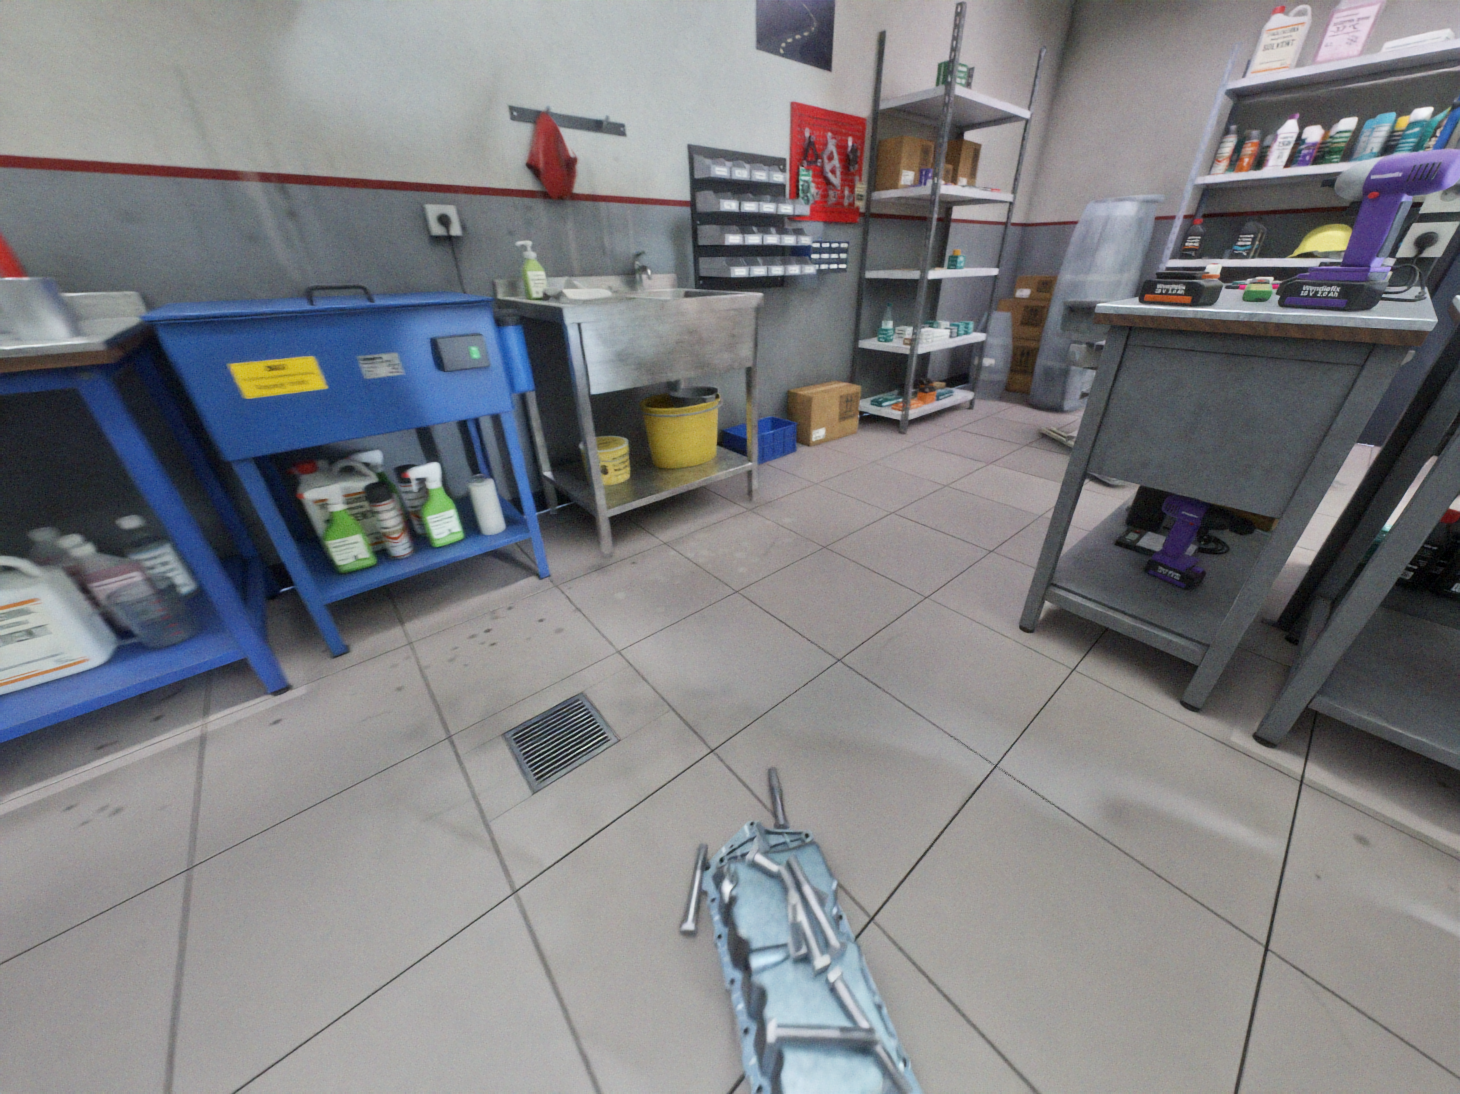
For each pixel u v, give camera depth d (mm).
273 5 1319
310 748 1187
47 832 1019
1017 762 1132
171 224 1335
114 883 933
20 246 1202
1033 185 4043
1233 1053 717
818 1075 618
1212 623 1284
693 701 1300
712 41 2062
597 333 1575
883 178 2839
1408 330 816
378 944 844
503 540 1669
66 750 1191
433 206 1636
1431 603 1345
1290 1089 686
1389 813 1020
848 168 2688
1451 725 1000
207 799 1077
